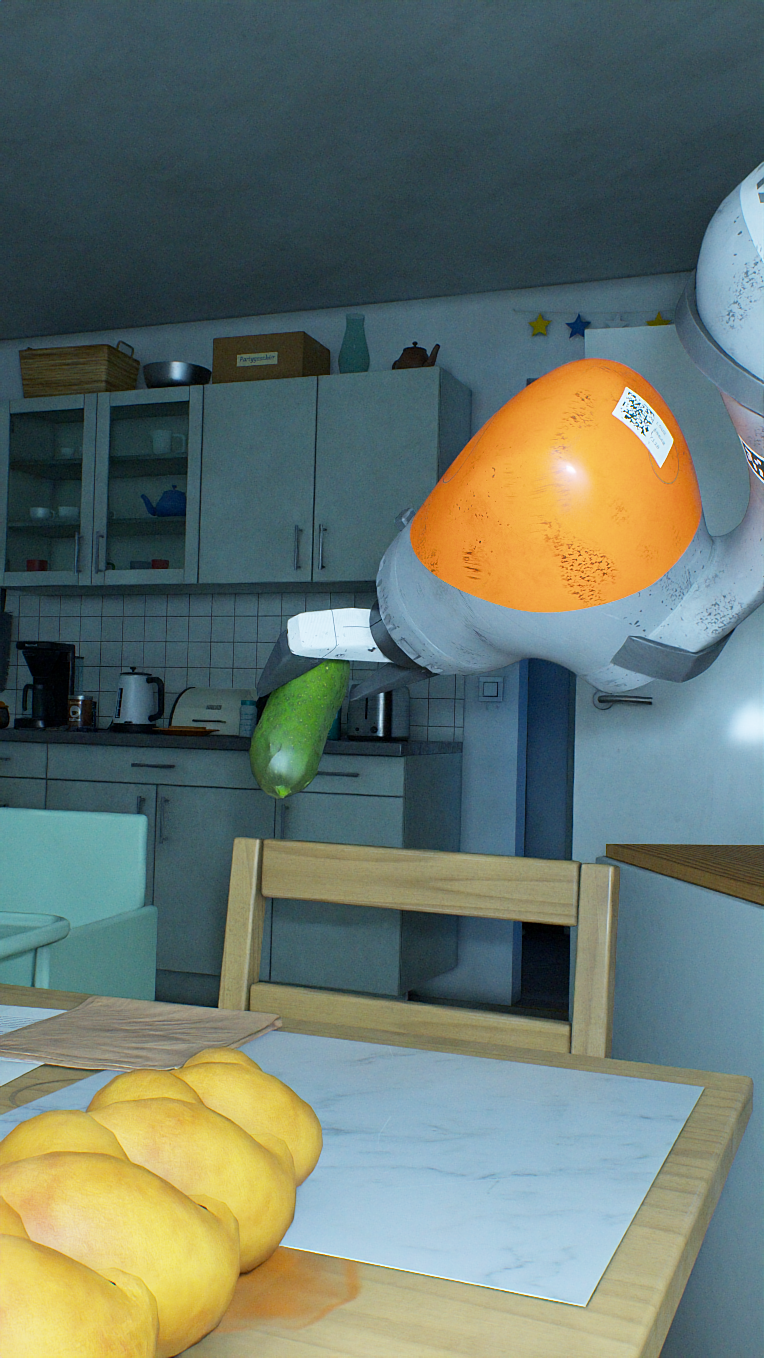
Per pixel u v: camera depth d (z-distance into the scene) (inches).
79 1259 17.19
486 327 182.01
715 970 69.00
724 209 21.65
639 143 134.67
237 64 120.69
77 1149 18.73
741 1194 65.54
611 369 24.68
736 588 24.98
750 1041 64.98
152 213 156.97
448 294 183.46
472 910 48.46
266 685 33.92
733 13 110.12
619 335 129.03
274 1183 20.94
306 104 128.05
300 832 164.65
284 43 116.72
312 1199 25.69
